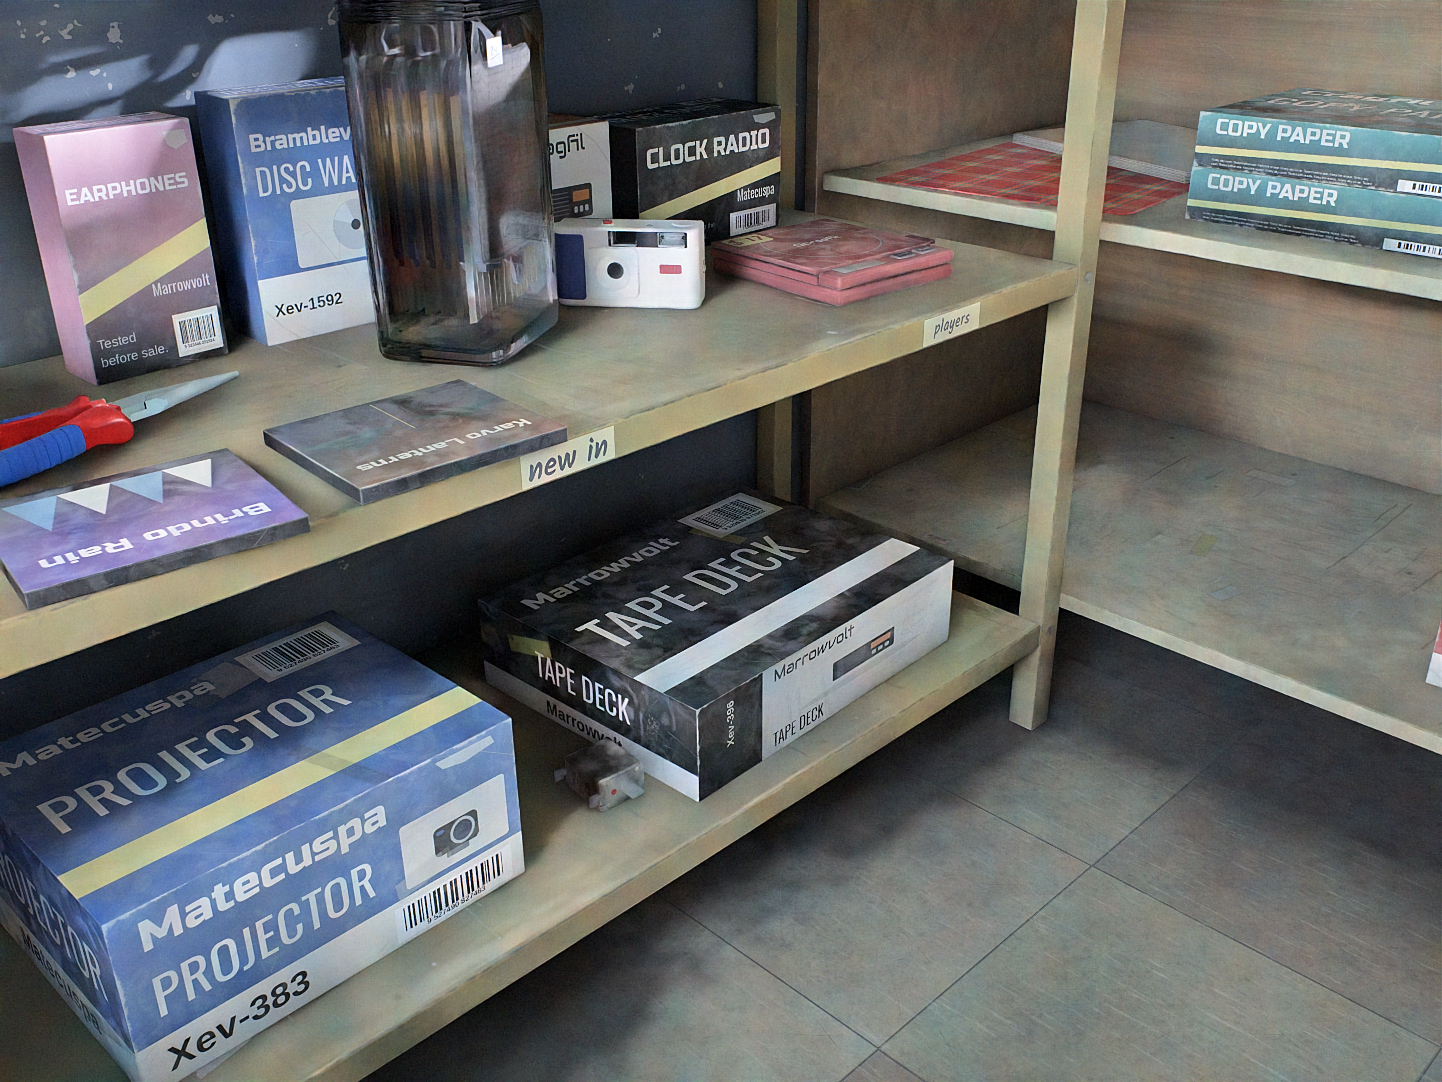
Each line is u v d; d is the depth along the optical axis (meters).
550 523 1.425
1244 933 1.160
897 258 1.148
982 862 1.248
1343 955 1.135
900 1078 1.023
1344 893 1.205
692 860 1.082
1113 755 1.399
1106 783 1.356
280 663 1.055
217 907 0.844
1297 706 1.479
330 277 1.045
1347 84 1.622
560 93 1.272
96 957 0.820
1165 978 1.113
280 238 1.008
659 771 1.143
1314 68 1.643
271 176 0.989
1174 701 1.491
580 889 1.024
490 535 1.373
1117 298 1.929
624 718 1.153
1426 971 1.118
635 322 1.077
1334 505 1.665
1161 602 1.445
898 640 1.284
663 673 1.132
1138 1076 1.022
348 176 1.030
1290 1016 1.075
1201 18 1.722
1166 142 1.607
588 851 1.064
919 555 1.327
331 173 1.020
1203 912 1.184
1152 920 1.176
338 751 0.946
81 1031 0.900
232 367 0.984
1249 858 1.249
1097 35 1.148
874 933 1.165
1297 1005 1.085
